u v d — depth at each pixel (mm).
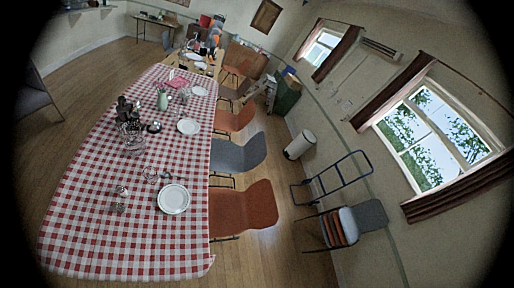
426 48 864
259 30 3075
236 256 1148
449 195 677
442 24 632
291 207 1874
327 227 1330
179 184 653
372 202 1298
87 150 435
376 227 1173
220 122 1518
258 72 3820
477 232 416
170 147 752
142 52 2114
